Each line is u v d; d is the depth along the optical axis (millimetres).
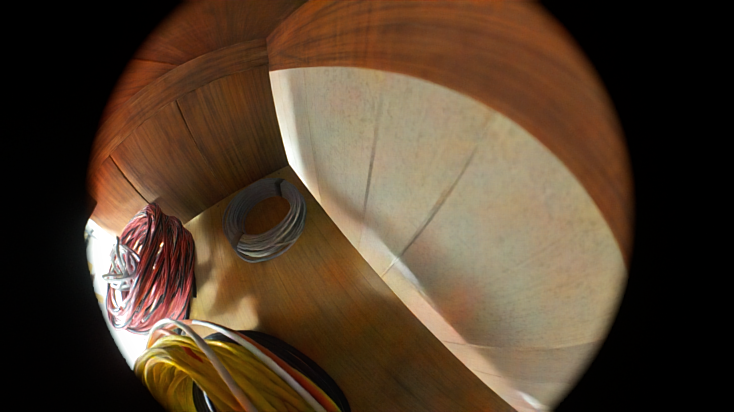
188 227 275
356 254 292
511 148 66
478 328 158
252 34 114
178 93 112
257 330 184
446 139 104
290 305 222
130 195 105
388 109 131
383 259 323
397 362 175
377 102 136
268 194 348
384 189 204
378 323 217
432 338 199
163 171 170
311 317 215
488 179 90
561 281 50
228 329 101
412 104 109
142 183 129
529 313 81
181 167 206
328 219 335
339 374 160
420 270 226
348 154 231
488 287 125
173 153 173
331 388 137
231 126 251
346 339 198
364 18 52
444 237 156
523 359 84
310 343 188
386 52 63
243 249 252
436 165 124
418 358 178
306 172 486
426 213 163
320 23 73
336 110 195
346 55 83
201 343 59
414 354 183
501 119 62
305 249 289
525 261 81
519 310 92
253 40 145
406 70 63
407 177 161
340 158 258
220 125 230
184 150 193
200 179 264
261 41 157
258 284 234
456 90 51
